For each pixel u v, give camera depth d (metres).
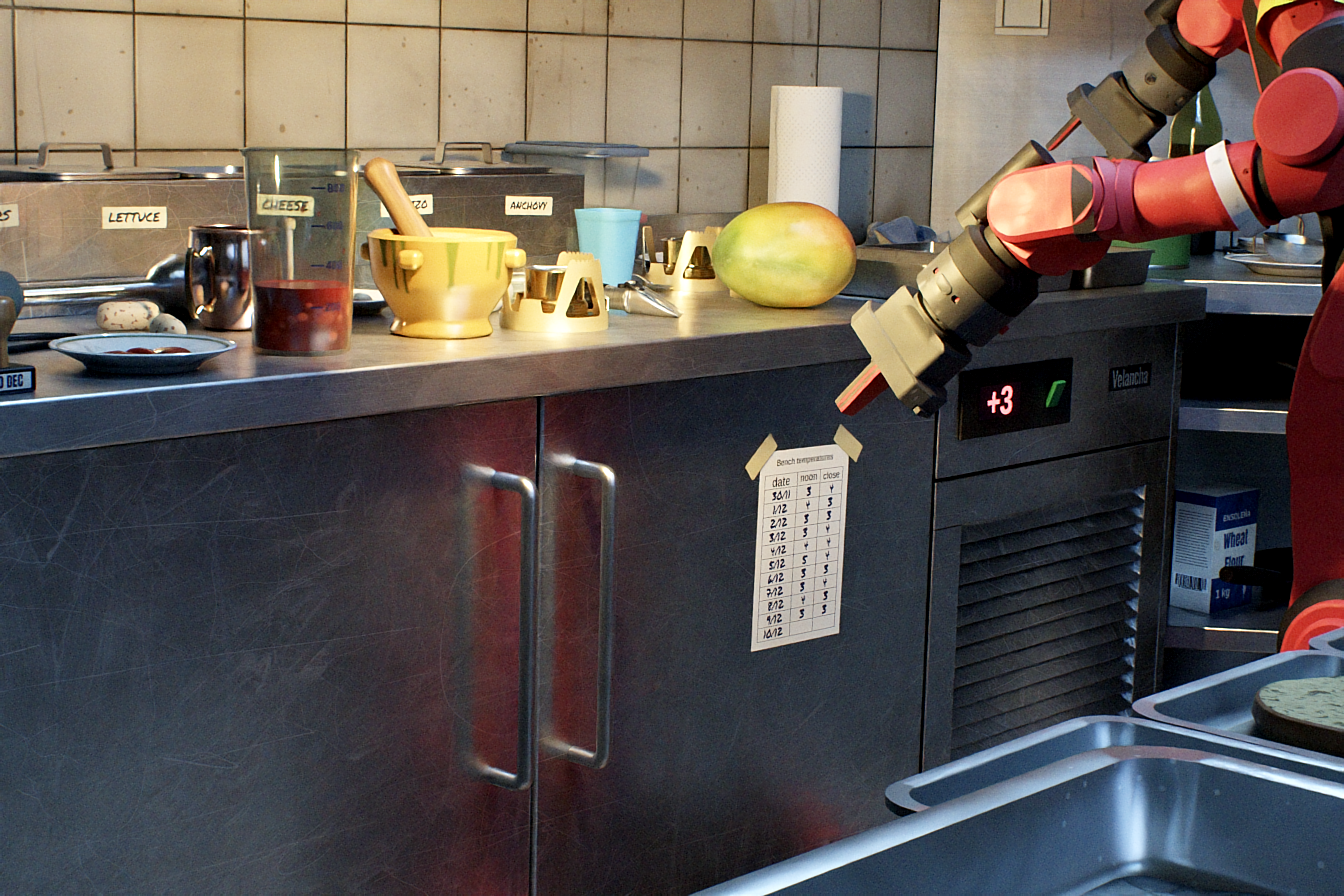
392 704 2.013
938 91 3.609
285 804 1.937
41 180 2.239
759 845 2.432
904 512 2.549
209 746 1.869
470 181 2.593
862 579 2.507
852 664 2.513
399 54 2.788
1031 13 3.562
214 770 1.876
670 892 2.332
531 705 2.073
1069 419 2.772
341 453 1.932
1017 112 3.603
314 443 1.909
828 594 2.463
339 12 2.711
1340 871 0.670
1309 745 0.968
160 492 1.800
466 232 2.204
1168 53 2.600
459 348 2.049
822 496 2.433
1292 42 1.834
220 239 2.105
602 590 2.134
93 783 1.789
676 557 2.271
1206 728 0.950
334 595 1.947
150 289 2.190
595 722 2.214
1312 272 3.119
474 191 2.600
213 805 1.880
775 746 2.430
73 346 1.865
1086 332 2.730
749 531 2.351
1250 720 1.032
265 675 1.903
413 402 1.945
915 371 2.033
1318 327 2.082
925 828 0.631
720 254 2.459
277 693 1.915
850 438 2.456
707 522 2.299
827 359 2.361
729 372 2.249
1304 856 0.677
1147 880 0.697
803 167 3.180
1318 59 1.807
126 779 1.812
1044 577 2.789
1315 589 2.136
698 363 2.212
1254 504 3.259
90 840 1.794
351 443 1.939
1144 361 2.893
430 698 2.046
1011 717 2.781
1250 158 1.852
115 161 2.508
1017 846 0.660
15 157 2.416
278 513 1.891
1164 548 2.993
